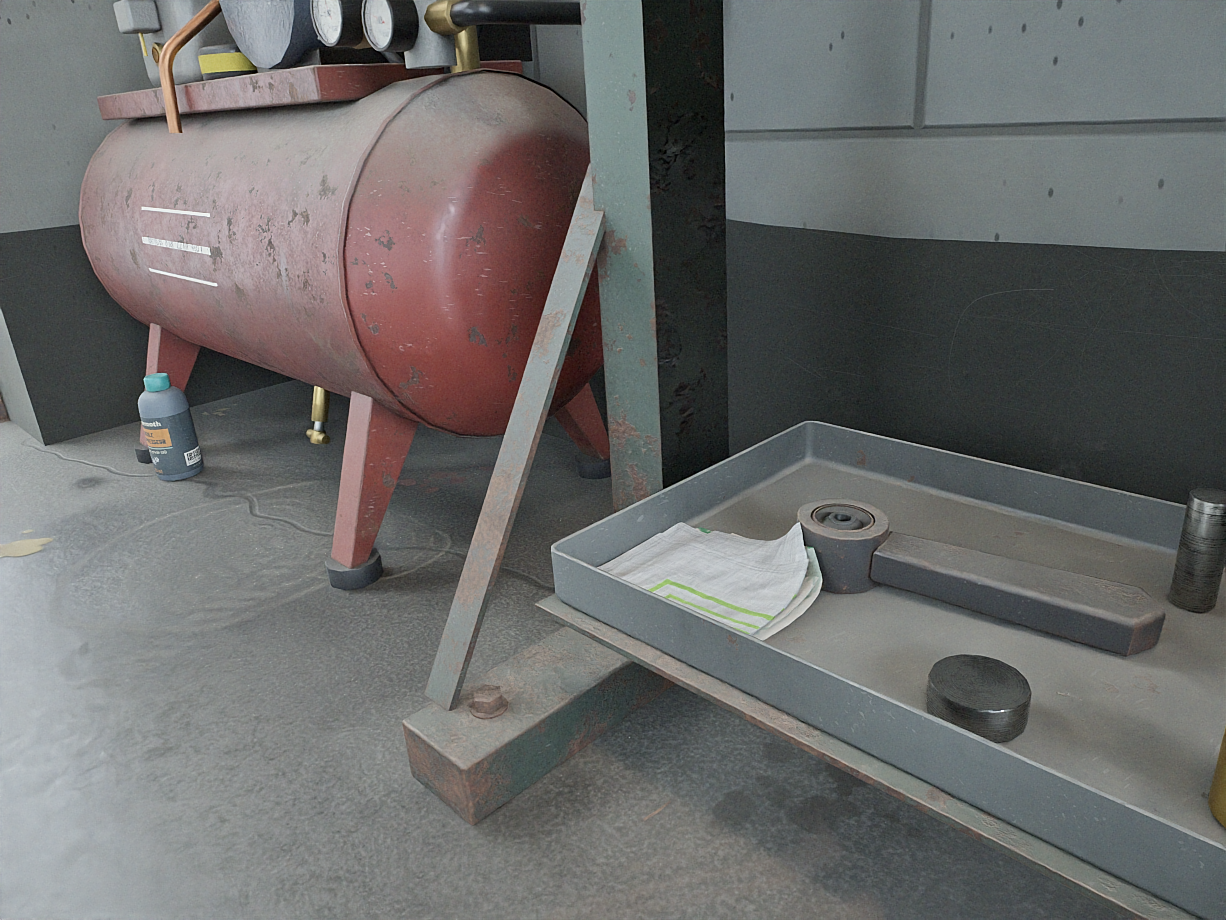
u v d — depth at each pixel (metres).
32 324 1.334
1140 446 0.731
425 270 0.752
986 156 0.747
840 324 0.895
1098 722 0.445
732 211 0.946
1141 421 0.724
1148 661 0.488
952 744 0.397
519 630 0.818
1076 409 0.758
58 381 1.375
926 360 0.841
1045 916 0.509
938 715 0.445
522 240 0.793
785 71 0.853
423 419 0.854
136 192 1.087
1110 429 0.743
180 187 0.997
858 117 0.816
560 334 0.633
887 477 0.727
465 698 0.647
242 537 1.036
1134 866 0.353
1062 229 0.723
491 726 0.616
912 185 0.800
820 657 0.509
